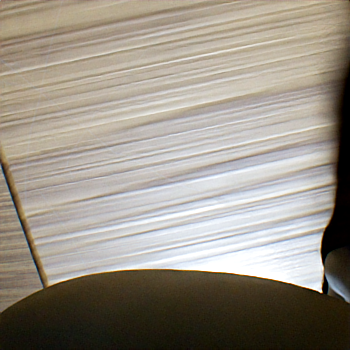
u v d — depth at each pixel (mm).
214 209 155
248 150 150
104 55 139
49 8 134
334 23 140
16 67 138
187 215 155
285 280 165
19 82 140
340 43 142
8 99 141
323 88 146
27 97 141
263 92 145
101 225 154
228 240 158
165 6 136
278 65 143
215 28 139
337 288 156
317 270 164
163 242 157
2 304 518
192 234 157
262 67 143
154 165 149
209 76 143
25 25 135
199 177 151
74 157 147
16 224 491
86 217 153
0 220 489
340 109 148
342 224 160
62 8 135
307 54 143
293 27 140
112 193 151
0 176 475
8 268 505
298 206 157
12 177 148
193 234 157
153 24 137
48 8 134
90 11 135
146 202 153
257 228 158
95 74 140
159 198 153
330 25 141
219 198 154
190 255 159
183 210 154
